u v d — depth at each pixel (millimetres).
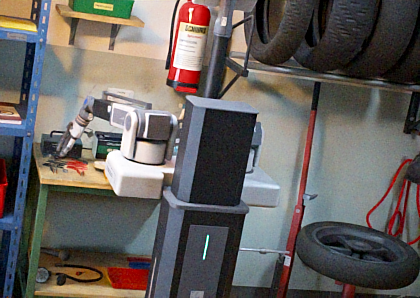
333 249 4160
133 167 2997
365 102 4313
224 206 2923
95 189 3557
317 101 4173
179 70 3859
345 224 4405
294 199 4363
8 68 3821
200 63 3882
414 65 3711
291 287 4502
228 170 2896
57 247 4113
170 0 3920
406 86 3929
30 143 3484
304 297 4539
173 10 3832
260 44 3776
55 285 3701
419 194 4542
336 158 4359
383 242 4310
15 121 3512
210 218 2902
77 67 3898
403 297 4699
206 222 2902
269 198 3107
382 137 4392
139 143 3050
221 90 4102
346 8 3476
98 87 3948
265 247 4397
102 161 3835
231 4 2926
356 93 4286
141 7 3896
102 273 3880
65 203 4062
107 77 3945
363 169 4416
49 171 3557
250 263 4401
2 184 3543
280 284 4380
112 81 3956
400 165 4410
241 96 4136
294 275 4487
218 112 2827
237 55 3944
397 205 4422
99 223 4133
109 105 3369
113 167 3011
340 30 3515
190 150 2858
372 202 4483
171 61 3888
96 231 4140
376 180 4453
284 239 4412
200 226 2898
